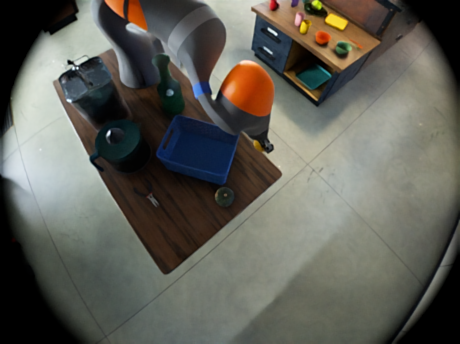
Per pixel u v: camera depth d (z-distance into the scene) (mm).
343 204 1616
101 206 1482
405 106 2117
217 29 425
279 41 1771
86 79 706
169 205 783
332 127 1911
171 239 735
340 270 1414
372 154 1825
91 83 707
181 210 778
